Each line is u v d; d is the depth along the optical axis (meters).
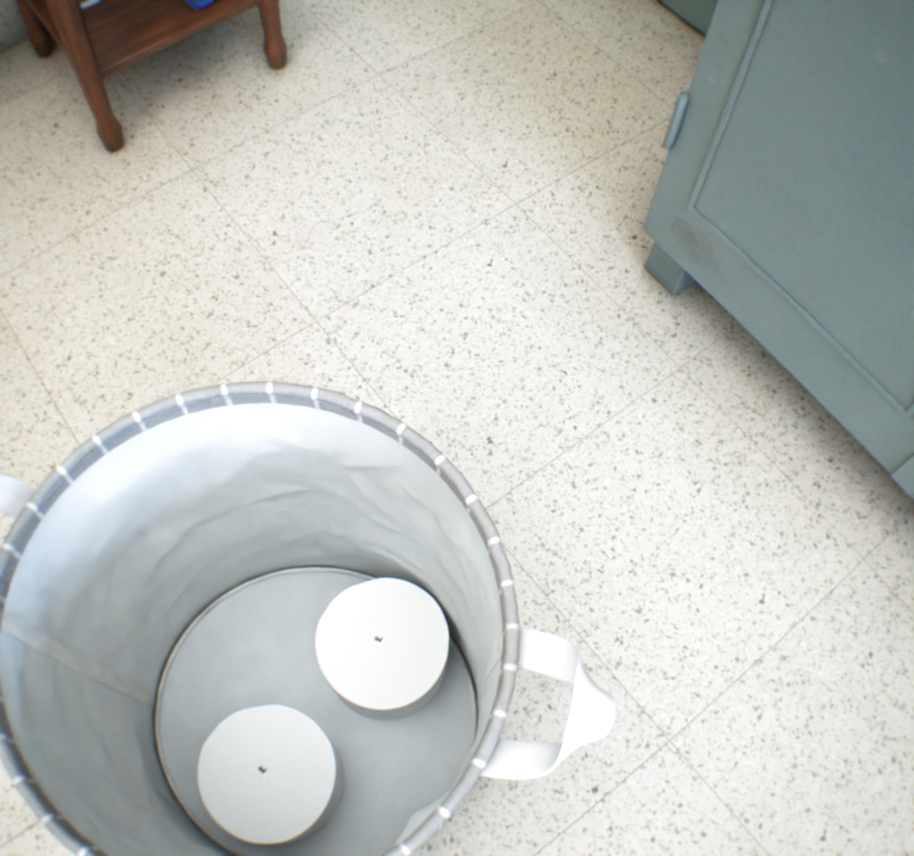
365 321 1.155
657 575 1.022
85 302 1.147
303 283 1.177
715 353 1.163
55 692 0.628
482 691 0.753
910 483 0.950
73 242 1.190
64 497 0.609
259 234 1.210
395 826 0.881
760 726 0.948
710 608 1.007
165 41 1.183
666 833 0.892
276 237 1.209
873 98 0.717
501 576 0.570
